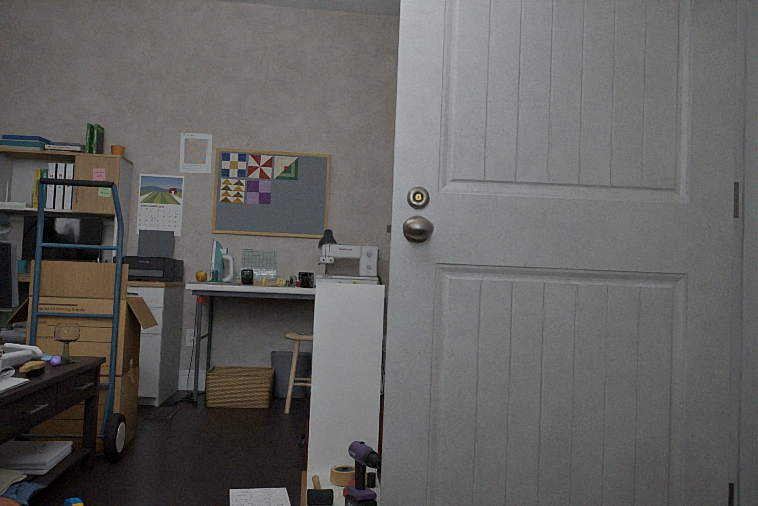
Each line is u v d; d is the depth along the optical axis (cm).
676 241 158.1
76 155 429.9
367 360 269.8
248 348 464.9
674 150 159.6
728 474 155.8
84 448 263.4
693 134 159.3
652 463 156.1
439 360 156.6
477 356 156.6
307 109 476.1
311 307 470.7
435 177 157.6
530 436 155.9
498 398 156.1
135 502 231.8
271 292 406.2
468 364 156.3
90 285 293.6
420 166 157.7
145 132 463.5
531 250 157.3
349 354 269.1
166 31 467.8
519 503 155.1
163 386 408.5
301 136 474.9
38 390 208.9
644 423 156.5
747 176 162.8
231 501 236.5
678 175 159.7
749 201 162.6
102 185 285.3
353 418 268.3
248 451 305.1
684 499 155.4
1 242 330.8
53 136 456.8
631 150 159.4
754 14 164.8
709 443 156.1
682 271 157.8
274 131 473.0
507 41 160.0
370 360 269.9
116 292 291.7
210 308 452.8
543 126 159.2
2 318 353.7
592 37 160.4
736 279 162.6
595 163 159.1
